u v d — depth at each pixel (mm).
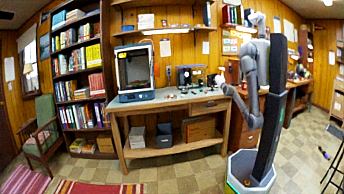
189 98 1267
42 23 1225
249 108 747
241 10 1558
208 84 1410
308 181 656
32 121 1126
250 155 1110
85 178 1205
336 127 916
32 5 880
